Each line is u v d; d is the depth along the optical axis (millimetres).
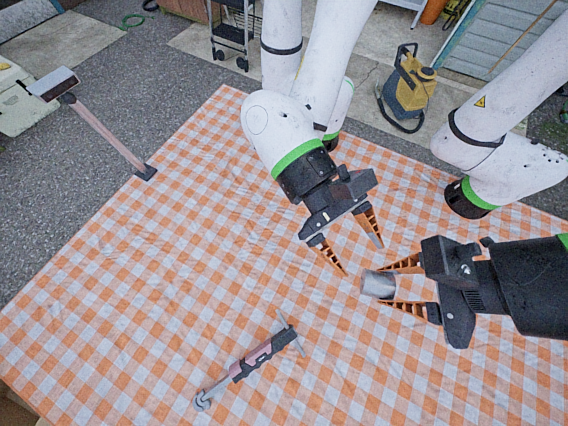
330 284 607
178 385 506
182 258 631
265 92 315
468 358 537
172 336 548
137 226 670
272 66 592
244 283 605
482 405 499
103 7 2675
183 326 558
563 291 172
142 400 494
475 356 539
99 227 667
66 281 599
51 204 1533
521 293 189
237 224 678
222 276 612
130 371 516
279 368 524
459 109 526
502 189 564
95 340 541
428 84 1639
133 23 2529
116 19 2562
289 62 582
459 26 1818
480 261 242
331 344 546
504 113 441
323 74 380
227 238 659
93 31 2450
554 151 500
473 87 2137
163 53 2292
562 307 172
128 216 684
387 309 582
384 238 666
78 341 540
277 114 308
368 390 508
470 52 1929
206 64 2223
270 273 617
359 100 2031
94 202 1545
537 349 547
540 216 706
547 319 180
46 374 510
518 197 563
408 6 2409
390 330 561
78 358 525
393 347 545
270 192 728
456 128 526
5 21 2276
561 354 543
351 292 599
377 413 490
